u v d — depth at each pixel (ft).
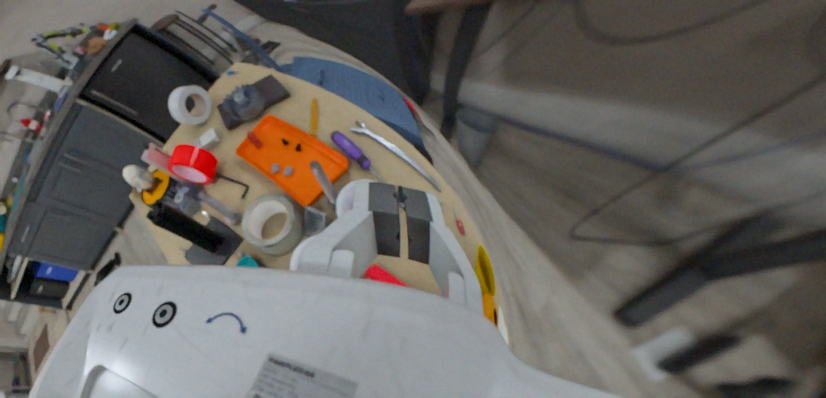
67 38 3.464
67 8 2.318
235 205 1.688
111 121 4.609
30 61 3.824
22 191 5.474
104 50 3.076
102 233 7.197
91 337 0.303
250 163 1.497
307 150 1.207
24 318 12.973
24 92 4.591
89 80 3.801
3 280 8.599
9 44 3.064
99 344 0.287
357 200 0.173
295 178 1.304
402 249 0.846
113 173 5.741
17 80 4.210
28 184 5.281
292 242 1.300
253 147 1.530
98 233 7.186
